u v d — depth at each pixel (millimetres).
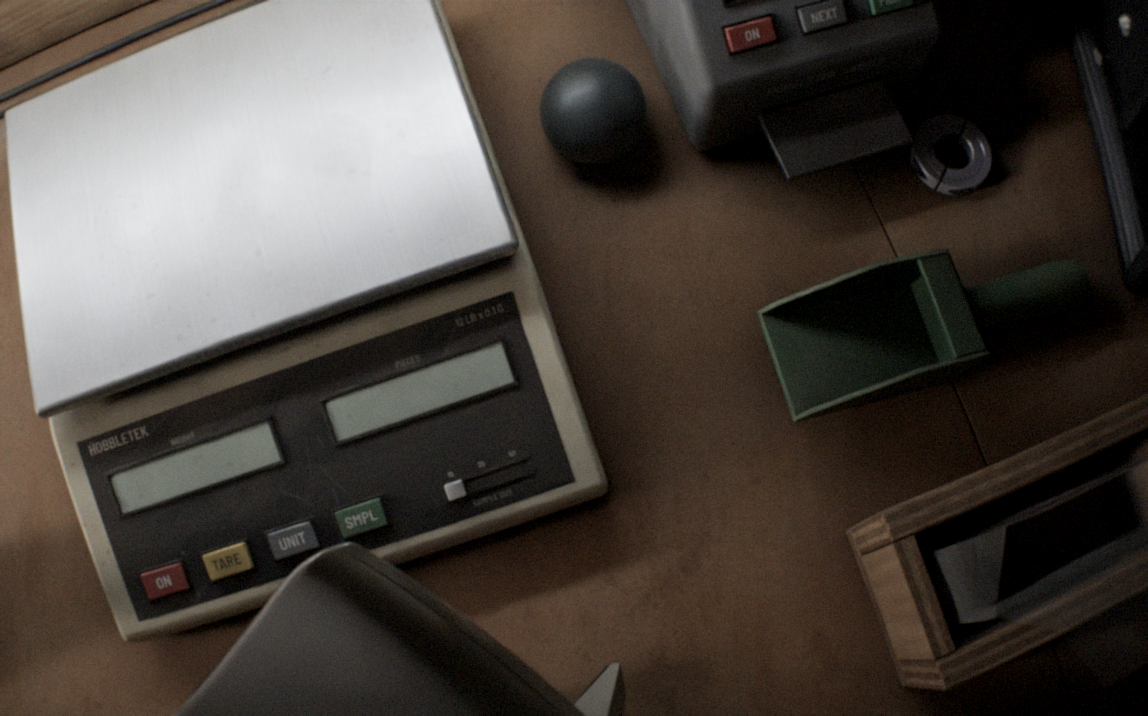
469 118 499
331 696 154
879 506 518
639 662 501
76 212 495
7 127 514
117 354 470
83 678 506
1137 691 478
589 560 517
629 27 608
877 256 558
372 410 491
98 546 483
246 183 494
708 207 571
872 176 573
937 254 508
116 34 629
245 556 483
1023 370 535
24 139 511
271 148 499
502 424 495
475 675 154
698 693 495
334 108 504
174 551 485
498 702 152
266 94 509
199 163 499
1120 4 538
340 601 158
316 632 157
